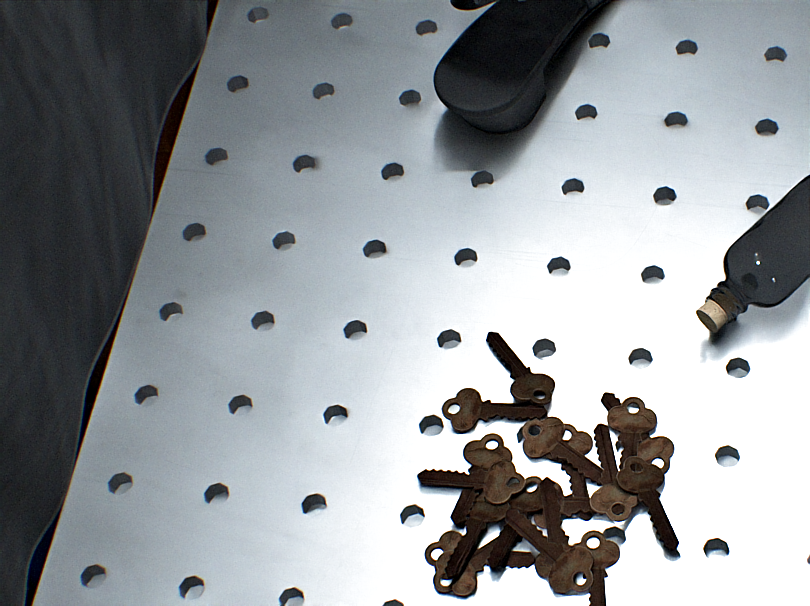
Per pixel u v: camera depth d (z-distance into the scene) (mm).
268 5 1092
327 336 978
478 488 920
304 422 953
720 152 1021
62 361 935
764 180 1010
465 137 1036
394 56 1068
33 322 896
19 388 876
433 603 900
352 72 1064
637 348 963
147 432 956
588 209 1008
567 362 961
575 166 1022
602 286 983
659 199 1021
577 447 934
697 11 1071
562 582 895
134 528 929
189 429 955
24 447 886
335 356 972
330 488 934
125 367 976
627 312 974
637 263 989
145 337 984
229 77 1068
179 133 1050
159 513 933
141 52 1010
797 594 891
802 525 908
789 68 1046
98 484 943
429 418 954
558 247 997
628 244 995
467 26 1076
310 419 954
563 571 896
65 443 937
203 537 925
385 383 962
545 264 992
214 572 915
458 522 912
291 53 1074
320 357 972
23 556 915
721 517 913
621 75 1051
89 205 937
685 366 956
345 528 922
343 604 902
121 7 976
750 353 957
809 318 965
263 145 1042
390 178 1040
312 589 907
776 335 962
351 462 940
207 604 907
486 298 984
